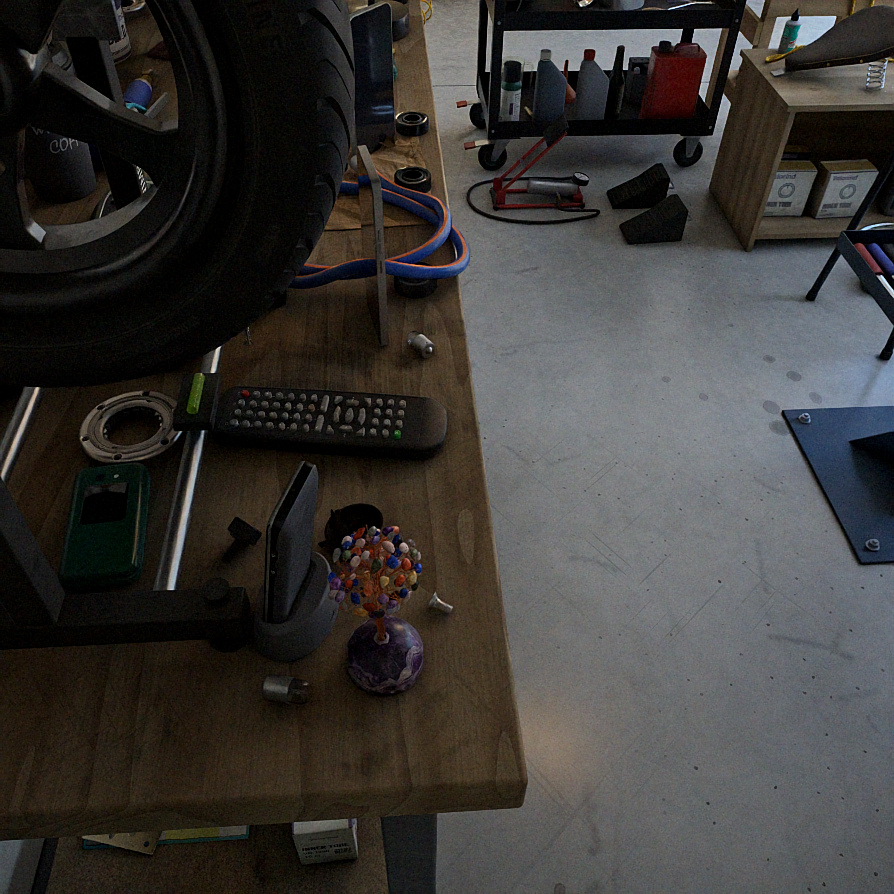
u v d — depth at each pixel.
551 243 2.526
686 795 1.356
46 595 0.495
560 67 3.492
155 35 1.310
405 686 0.521
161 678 0.529
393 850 0.691
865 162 2.477
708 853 1.293
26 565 0.470
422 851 0.698
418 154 1.036
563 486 1.829
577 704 1.466
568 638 1.559
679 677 1.505
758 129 2.386
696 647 1.549
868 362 2.144
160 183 0.509
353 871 1.082
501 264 2.442
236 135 0.461
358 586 0.581
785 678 1.507
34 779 0.483
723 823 1.325
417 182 0.952
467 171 2.841
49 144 0.890
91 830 0.492
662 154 2.947
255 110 0.436
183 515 0.579
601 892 1.252
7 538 0.449
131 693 0.522
